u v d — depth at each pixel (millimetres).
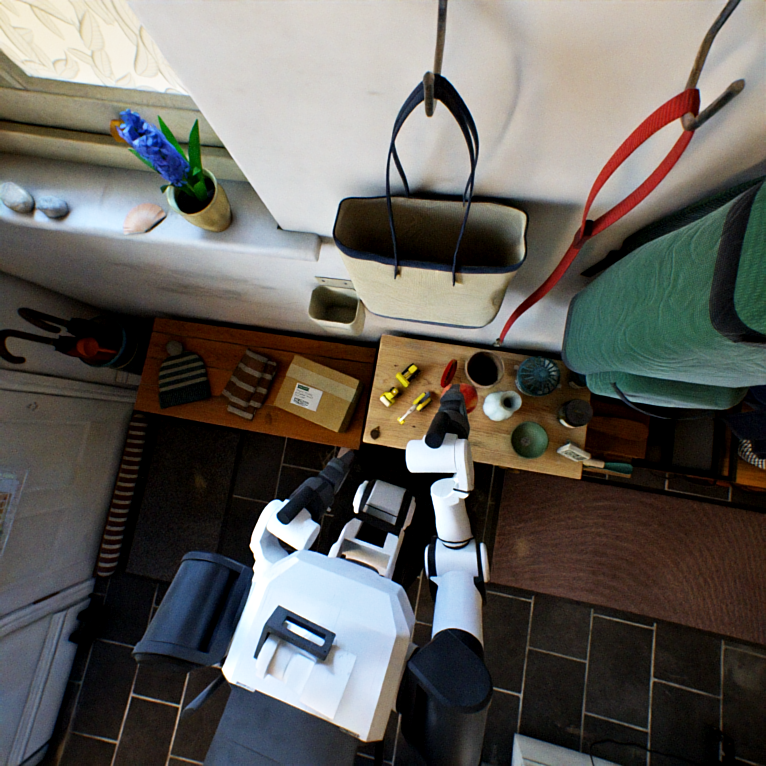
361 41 324
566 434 1139
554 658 1686
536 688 1680
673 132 362
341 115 404
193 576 590
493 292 554
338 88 372
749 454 1012
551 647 1692
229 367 1501
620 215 394
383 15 302
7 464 1466
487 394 1175
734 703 1608
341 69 352
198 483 1930
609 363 531
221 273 967
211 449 1943
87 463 1785
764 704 1599
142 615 1886
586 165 416
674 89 324
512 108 362
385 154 450
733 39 286
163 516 1927
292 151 472
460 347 1200
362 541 1011
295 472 1893
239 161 509
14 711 1678
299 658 451
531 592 1723
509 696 1687
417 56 328
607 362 534
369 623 554
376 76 353
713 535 1676
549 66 319
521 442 1144
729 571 1656
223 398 1485
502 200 498
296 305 1144
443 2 271
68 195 732
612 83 326
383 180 498
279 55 350
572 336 650
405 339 1220
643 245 477
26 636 1657
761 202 312
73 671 1888
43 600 1687
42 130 681
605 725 1640
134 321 1886
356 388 1311
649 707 1634
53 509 1665
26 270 1269
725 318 329
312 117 413
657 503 1711
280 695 531
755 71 305
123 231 709
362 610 568
